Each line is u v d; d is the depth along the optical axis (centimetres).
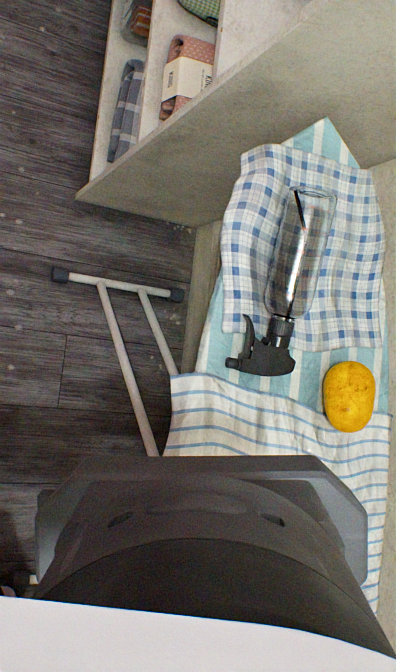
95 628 5.5
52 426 153.7
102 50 162.6
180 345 171.0
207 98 92.3
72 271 157.2
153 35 123.6
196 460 22.9
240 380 79.8
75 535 14.7
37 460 151.8
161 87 124.2
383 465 90.0
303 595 10.1
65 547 14.4
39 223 153.6
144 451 165.1
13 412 149.4
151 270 167.5
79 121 159.1
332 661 5.8
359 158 109.3
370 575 88.4
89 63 160.8
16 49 152.1
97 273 160.3
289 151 84.0
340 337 87.6
